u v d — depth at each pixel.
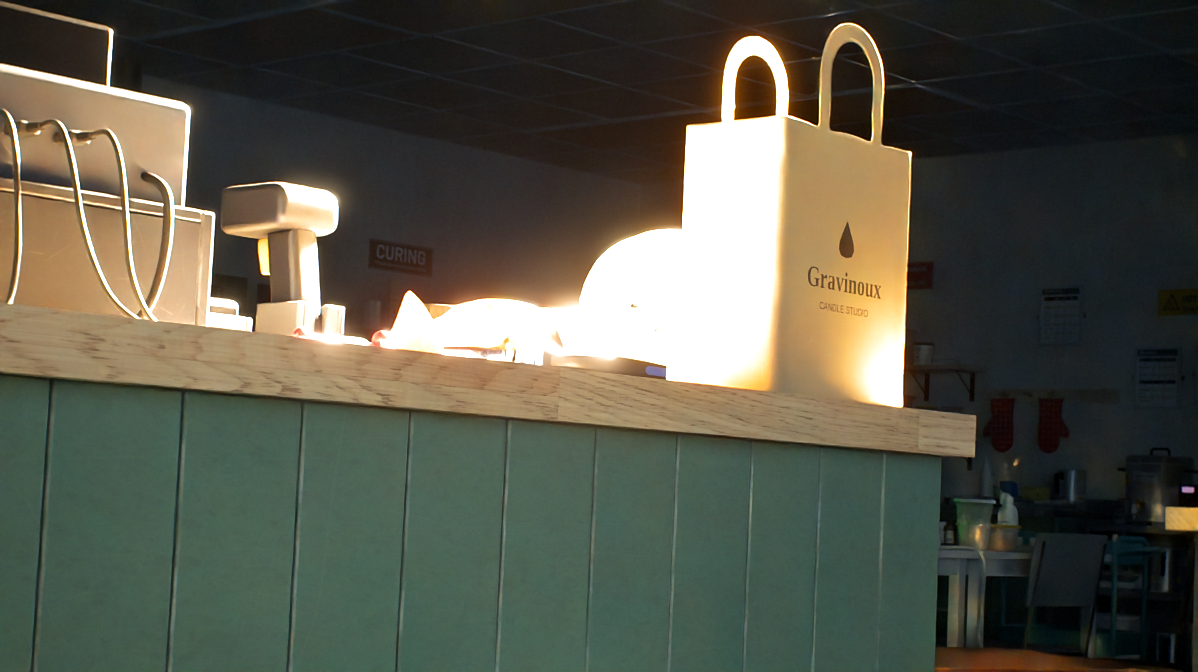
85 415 1.217
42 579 1.194
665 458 1.603
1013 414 10.615
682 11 8.077
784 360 1.756
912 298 11.093
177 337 1.237
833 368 1.814
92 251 1.345
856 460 1.790
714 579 1.644
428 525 1.418
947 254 10.968
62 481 1.204
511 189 11.663
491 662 1.460
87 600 1.216
